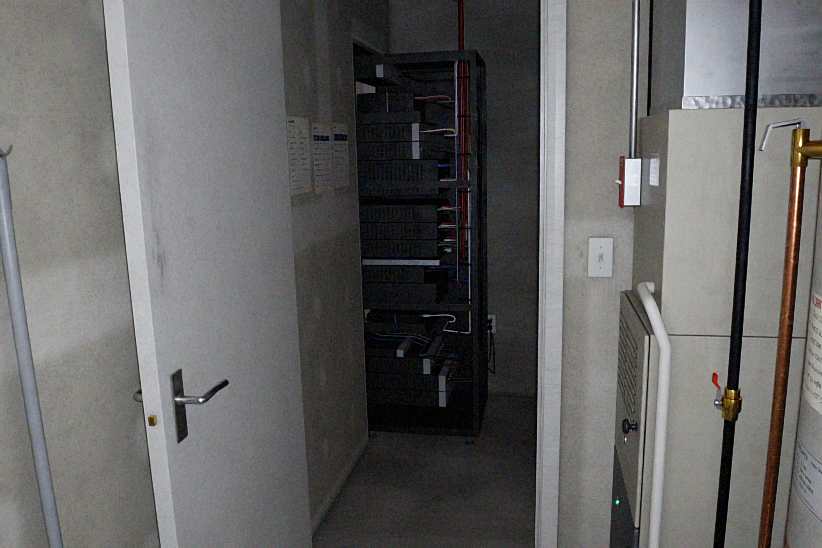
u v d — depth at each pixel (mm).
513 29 3625
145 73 1205
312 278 2556
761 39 1223
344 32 2923
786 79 1228
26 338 1066
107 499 1335
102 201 1317
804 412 1001
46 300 1165
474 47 3684
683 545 1419
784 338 1155
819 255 956
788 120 1101
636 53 1589
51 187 1174
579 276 1861
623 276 1837
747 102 1169
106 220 1330
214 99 1486
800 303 1279
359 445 3247
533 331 3922
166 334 1288
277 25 1872
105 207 1326
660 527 1398
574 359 1908
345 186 2971
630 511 1512
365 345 3362
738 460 1361
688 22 1243
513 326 3940
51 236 1176
